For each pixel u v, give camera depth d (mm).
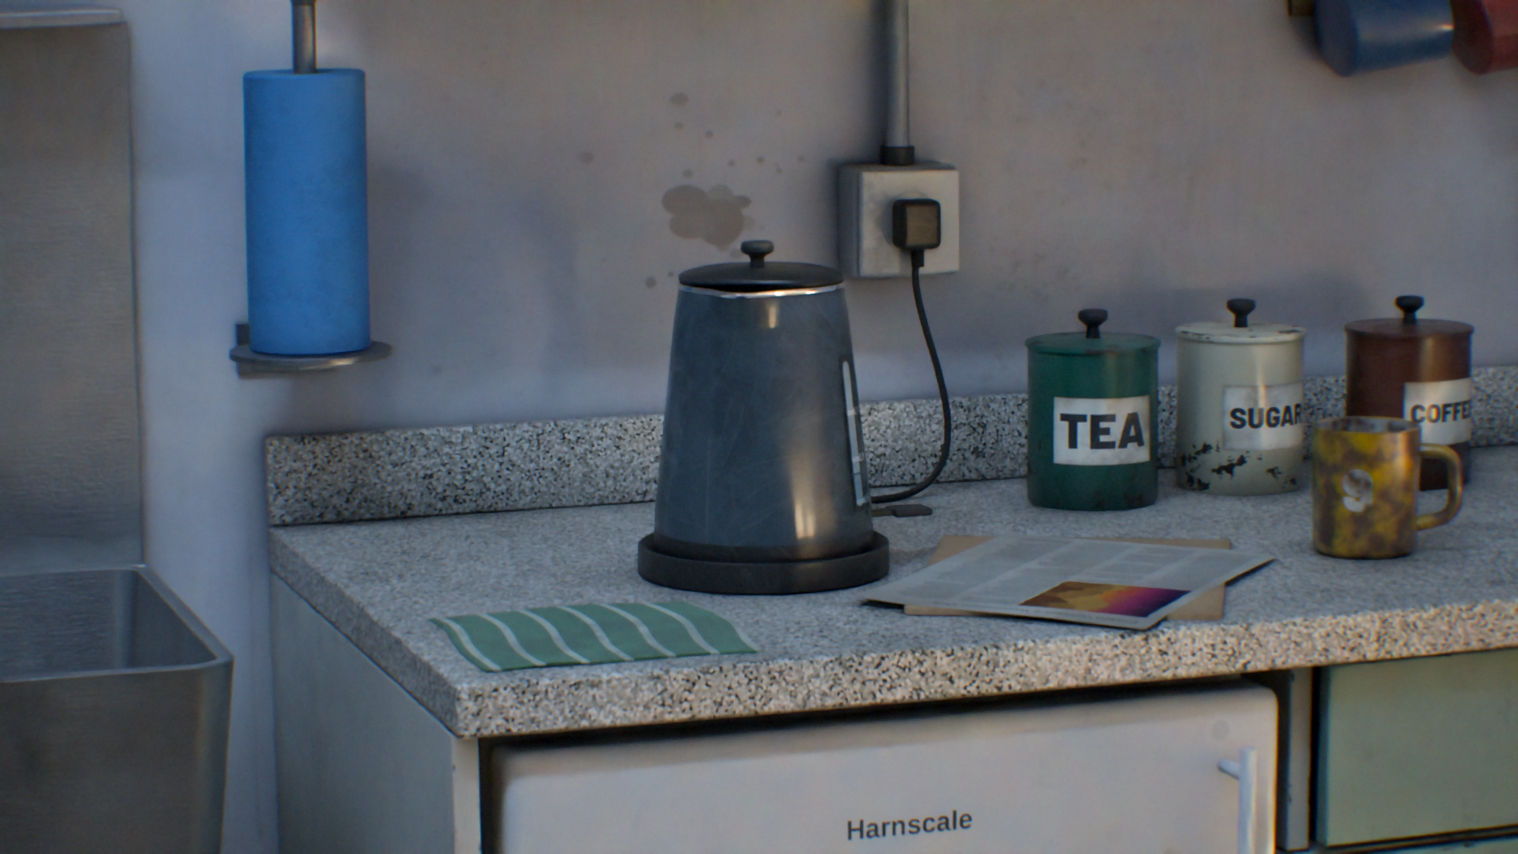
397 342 2969
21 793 2505
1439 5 3120
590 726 2409
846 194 3046
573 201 2999
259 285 2811
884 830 2506
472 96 2960
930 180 3039
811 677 2452
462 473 2981
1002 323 3132
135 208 2886
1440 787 2641
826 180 3064
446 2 2942
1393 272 3243
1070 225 3139
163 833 2544
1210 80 3161
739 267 2694
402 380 2975
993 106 3102
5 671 2856
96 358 2881
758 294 2635
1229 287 3195
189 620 2679
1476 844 2659
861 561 2682
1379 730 2618
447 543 2863
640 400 3041
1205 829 2584
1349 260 3228
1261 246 3199
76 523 2895
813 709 2457
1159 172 3158
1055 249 3138
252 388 2937
